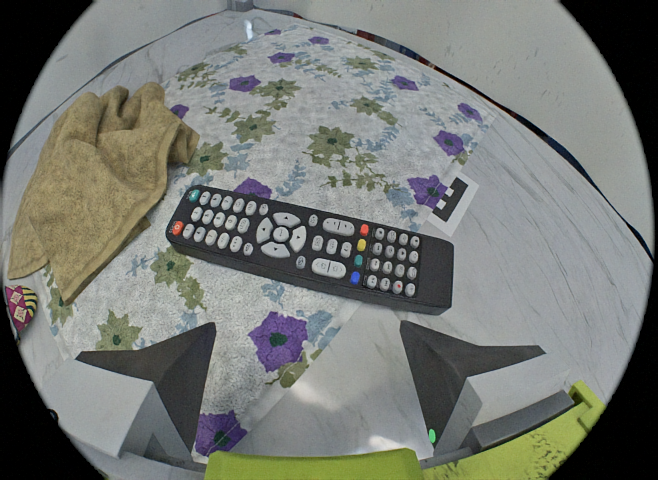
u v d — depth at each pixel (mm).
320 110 276
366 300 176
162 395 64
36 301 155
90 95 197
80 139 185
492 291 197
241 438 137
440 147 262
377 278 171
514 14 221
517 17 221
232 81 300
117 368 65
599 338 174
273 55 336
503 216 233
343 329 180
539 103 293
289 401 155
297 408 153
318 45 357
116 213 182
